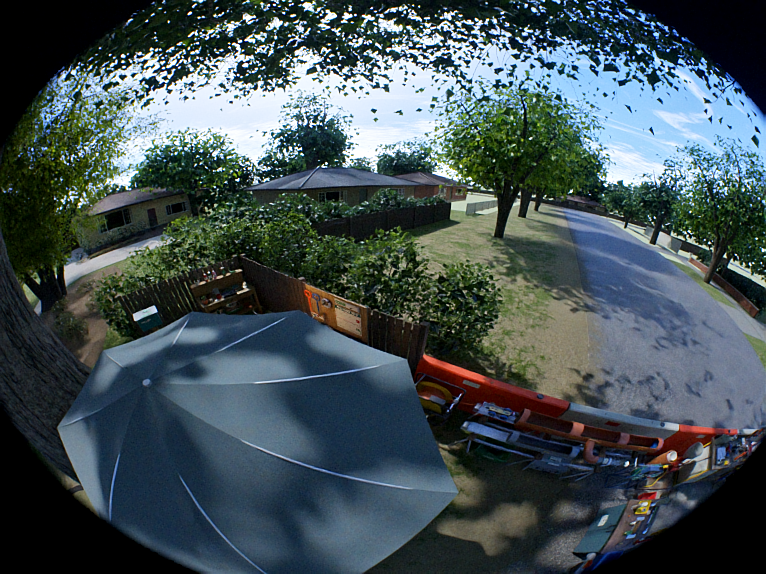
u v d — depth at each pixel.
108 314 2.892
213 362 0.914
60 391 0.514
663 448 1.193
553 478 1.606
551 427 1.965
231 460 0.501
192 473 0.378
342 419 0.871
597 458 1.270
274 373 0.995
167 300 3.721
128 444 0.345
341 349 1.404
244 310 4.731
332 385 1.029
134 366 0.765
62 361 0.733
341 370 1.143
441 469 0.688
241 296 4.510
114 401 0.487
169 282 3.681
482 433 1.997
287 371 1.043
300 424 0.774
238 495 0.382
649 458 1.246
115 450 0.291
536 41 1.706
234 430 0.611
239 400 0.757
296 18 1.166
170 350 0.931
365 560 0.214
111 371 0.743
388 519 0.432
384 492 0.540
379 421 0.916
